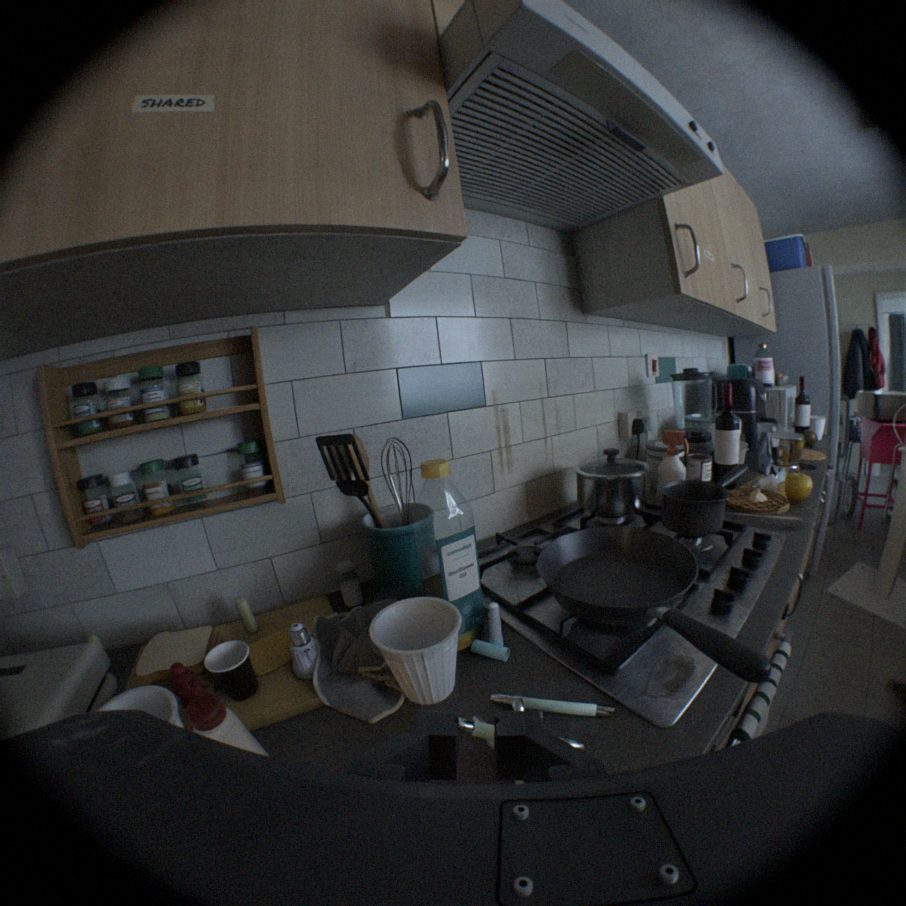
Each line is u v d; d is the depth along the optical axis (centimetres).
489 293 75.4
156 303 35.0
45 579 34.9
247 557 54.7
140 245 21.7
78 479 37.4
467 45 27.4
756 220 120.2
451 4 30.6
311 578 61.1
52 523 35.9
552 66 28.6
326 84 25.7
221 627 48.3
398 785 5.1
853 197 108.2
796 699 79.8
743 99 71.9
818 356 121.0
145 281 28.2
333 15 23.5
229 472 52.3
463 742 29.5
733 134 93.6
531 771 7.4
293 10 21.1
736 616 37.9
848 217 131.0
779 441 74.0
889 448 140.5
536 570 62.3
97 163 16.5
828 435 119.3
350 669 38.2
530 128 42.0
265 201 25.6
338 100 26.8
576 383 92.7
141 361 42.2
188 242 24.2
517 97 34.8
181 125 19.7
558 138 44.8
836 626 101.7
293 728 31.4
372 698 35.0
